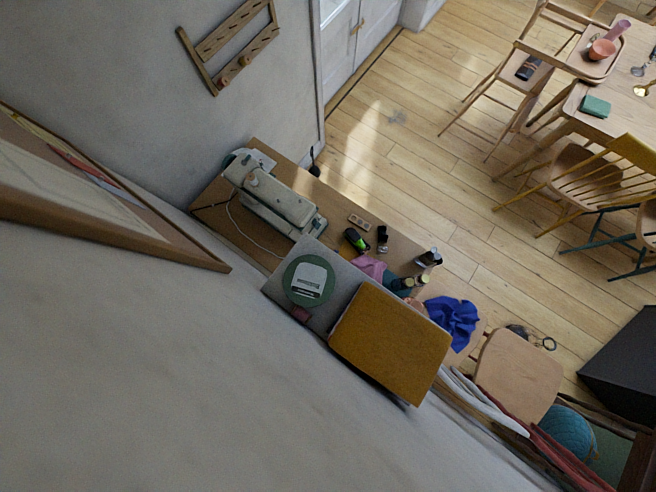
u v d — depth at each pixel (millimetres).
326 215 1086
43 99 555
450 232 1849
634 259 1764
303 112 1501
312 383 265
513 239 1830
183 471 92
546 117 2094
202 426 116
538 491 688
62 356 101
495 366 1211
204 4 712
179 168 978
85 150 679
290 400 197
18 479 63
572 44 2291
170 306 205
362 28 1909
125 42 616
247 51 901
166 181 962
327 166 2000
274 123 1323
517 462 1066
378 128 2085
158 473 86
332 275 535
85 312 132
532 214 1878
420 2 2126
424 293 1297
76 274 157
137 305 173
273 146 1446
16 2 454
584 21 1328
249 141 1185
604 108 1198
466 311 1259
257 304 433
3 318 99
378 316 471
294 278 534
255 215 1083
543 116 2097
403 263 1029
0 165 204
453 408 1443
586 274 1760
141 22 619
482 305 1714
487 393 1091
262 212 1016
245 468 111
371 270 979
